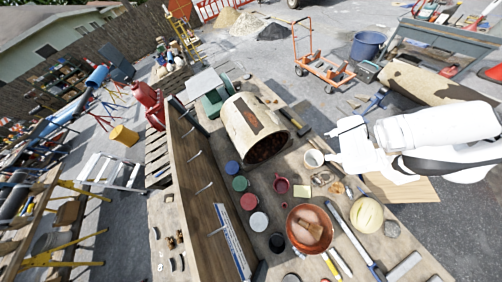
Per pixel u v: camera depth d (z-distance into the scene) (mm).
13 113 4648
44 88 4393
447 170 229
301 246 498
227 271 323
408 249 433
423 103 1000
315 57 2131
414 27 1309
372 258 450
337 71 1852
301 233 548
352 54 2259
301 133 792
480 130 168
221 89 1156
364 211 466
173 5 4728
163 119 1518
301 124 872
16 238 978
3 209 965
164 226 1100
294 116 918
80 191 1552
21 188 1114
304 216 583
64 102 5155
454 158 227
